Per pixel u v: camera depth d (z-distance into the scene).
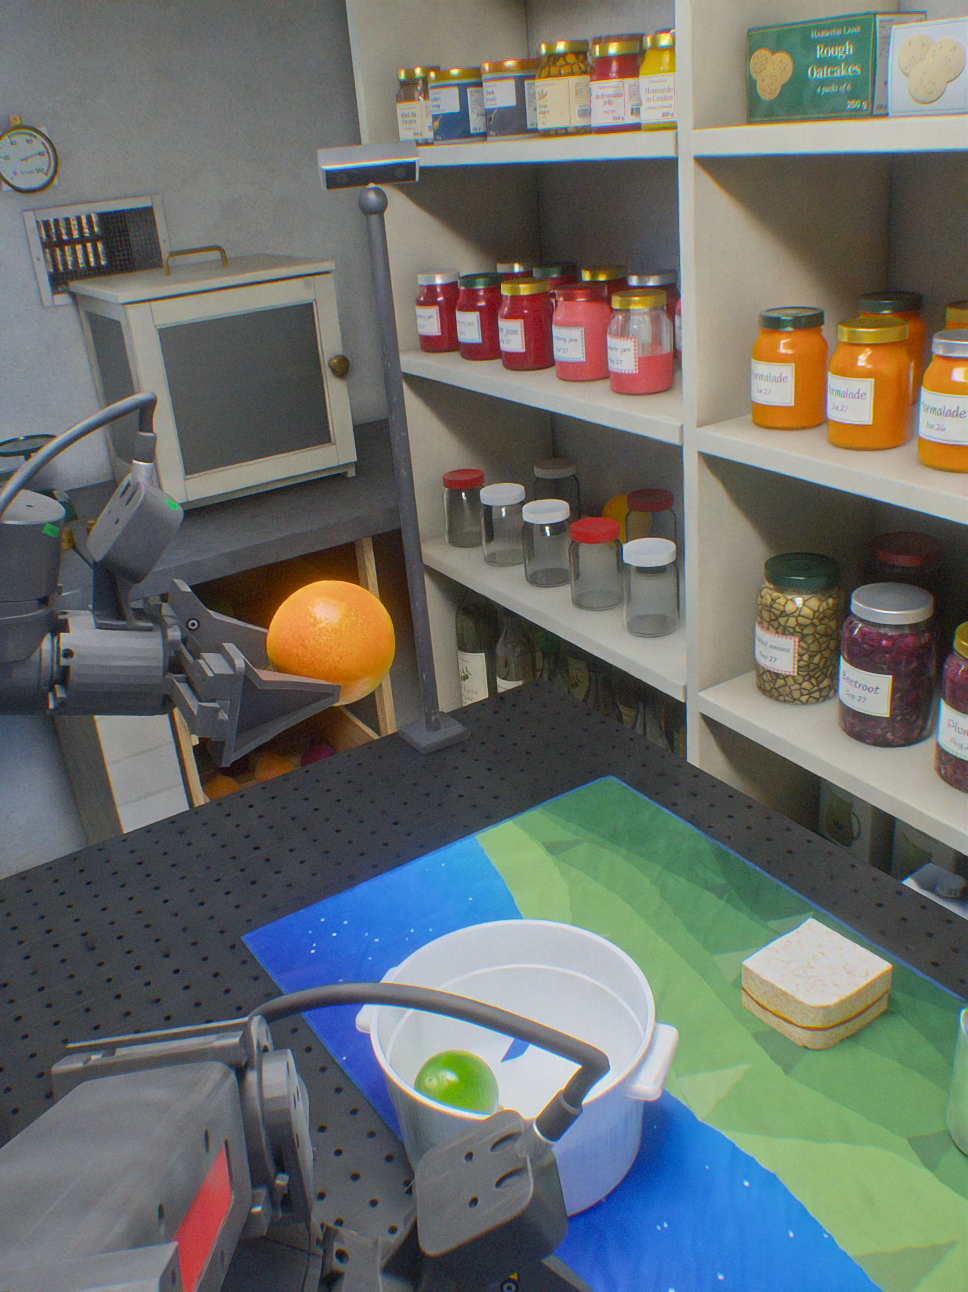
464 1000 0.384
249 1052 0.363
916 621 1.079
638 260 1.578
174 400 1.759
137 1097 0.308
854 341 0.998
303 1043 0.867
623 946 0.937
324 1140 0.780
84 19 1.834
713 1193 0.713
